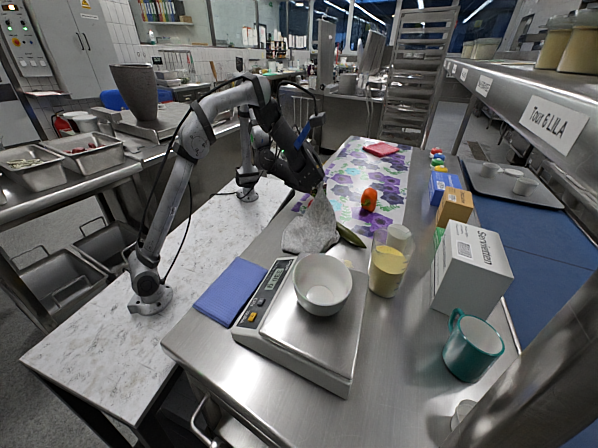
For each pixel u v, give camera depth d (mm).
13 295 1257
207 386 485
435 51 2450
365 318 587
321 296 523
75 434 1158
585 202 1037
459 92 9044
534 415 154
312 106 3934
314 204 802
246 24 9924
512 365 174
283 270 632
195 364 491
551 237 944
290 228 843
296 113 4126
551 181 1353
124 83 1570
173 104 2262
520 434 166
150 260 623
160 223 608
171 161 1496
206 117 565
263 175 2570
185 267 813
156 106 1758
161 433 559
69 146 1283
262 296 574
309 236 787
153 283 619
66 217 2550
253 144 846
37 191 1016
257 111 668
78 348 590
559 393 140
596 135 145
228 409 520
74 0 2926
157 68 4147
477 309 553
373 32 4500
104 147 1180
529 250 878
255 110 675
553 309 677
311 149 736
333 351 434
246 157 1069
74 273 1616
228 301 602
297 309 503
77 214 2600
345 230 811
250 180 1136
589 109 156
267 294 573
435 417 431
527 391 155
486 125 6385
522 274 781
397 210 991
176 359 515
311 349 436
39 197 991
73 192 1081
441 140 5220
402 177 1254
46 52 2888
